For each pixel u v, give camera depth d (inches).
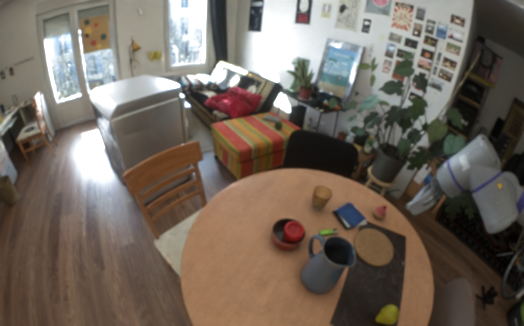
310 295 22.93
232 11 137.68
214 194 76.46
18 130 87.03
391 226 32.63
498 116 73.37
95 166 82.16
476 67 54.81
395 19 57.70
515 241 48.29
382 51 67.69
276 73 125.49
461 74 58.57
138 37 113.03
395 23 58.43
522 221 8.79
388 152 64.40
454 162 14.83
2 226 42.44
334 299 22.29
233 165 78.73
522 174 53.82
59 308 31.16
